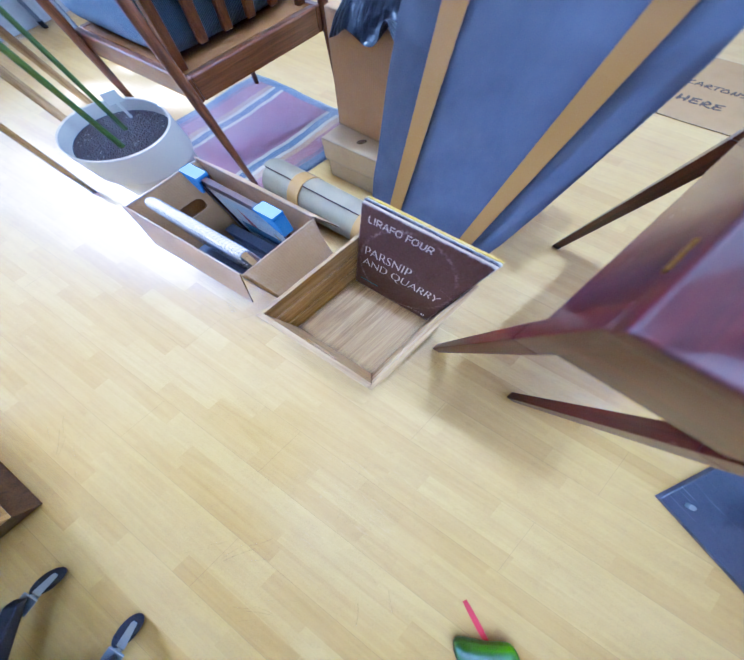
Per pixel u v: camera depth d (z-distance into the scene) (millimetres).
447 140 436
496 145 401
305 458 561
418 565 500
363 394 597
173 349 641
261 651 469
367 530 519
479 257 331
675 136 800
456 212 558
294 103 876
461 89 364
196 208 567
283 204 443
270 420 586
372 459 557
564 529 511
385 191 623
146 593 499
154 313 671
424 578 494
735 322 140
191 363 630
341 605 486
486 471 545
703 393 163
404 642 468
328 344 613
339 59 509
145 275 705
